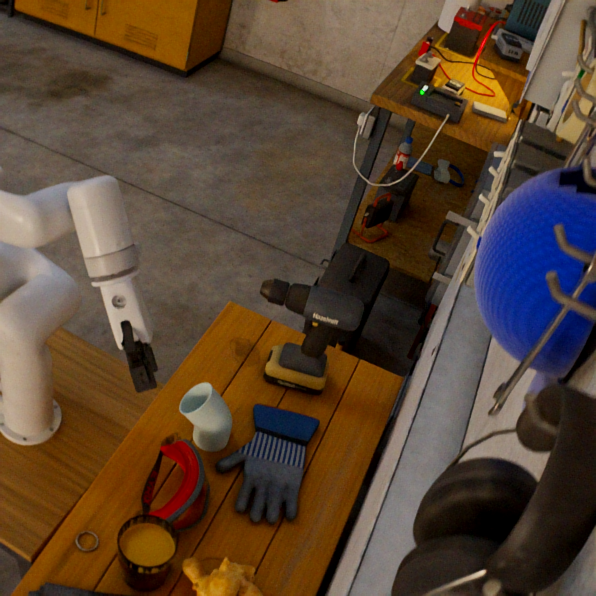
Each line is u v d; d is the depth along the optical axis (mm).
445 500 423
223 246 3081
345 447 1307
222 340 1425
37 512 1161
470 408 1094
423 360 1376
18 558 1119
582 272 484
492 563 331
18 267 1167
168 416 1248
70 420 1327
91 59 4062
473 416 1060
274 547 1111
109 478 1118
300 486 1215
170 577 1020
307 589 1069
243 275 2975
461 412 1083
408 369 2822
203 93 4080
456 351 1186
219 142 3714
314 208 3486
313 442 1296
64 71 3874
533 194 577
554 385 378
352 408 1384
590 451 326
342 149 4004
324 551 1130
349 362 1477
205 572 1044
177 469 1171
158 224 3072
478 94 2788
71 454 1271
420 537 449
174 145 3579
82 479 1239
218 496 1154
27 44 4017
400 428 1166
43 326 1119
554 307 551
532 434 417
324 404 1373
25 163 3139
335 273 2517
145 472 1148
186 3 3819
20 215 928
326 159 3872
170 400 1276
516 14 2583
